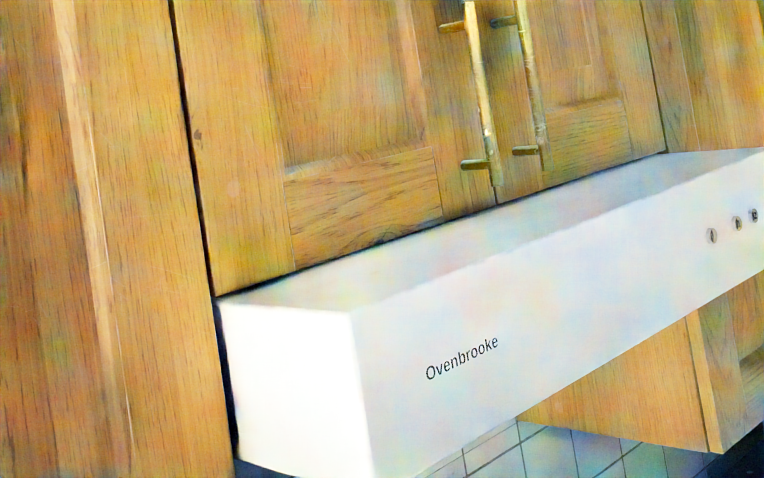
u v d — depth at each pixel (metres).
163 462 0.627
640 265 0.809
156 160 0.659
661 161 1.055
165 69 0.676
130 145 0.648
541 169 0.955
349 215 0.772
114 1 0.657
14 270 0.582
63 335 0.599
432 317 0.631
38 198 0.601
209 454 0.651
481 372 0.655
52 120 0.619
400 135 0.836
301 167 0.752
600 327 0.756
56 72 0.628
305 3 0.777
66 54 0.631
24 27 0.614
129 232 0.637
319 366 0.603
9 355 0.572
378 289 0.634
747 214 0.955
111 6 0.655
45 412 0.581
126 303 0.627
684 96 1.174
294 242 0.729
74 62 0.631
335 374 0.593
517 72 0.953
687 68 1.204
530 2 0.993
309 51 0.772
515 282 0.694
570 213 0.811
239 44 0.724
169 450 0.631
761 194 0.983
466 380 0.643
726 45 1.275
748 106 1.290
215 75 0.704
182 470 0.635
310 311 0.607
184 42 0.690
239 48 0.723
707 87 1.220
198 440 0.647
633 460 1.478
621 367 1.190
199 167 0.682
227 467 0.659
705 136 1.204
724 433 1.111
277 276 0.713
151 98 0.664
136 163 0.648
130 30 0.662
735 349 1.160
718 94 1.237
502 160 0.915
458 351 0.643
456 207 0.860
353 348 0.582
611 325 0.767
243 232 0.699
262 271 0.705
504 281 0.686
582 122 1.016
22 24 0.613
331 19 0.794
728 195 0.934
